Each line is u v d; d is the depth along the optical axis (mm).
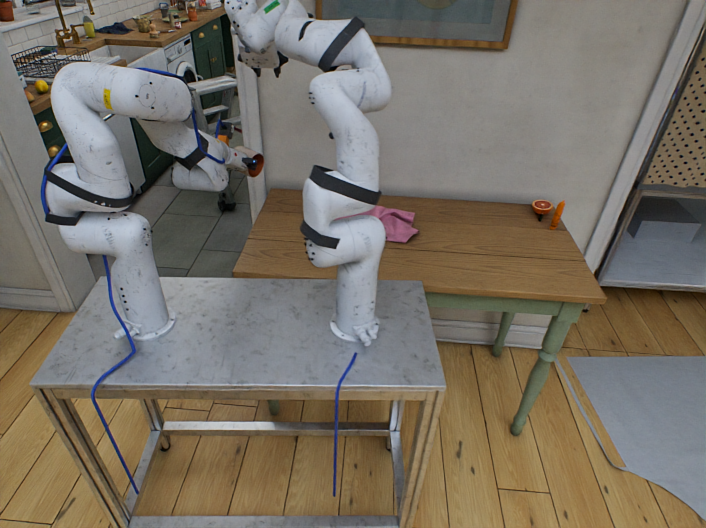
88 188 886
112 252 975
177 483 1668
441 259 1487
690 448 1842
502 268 1458
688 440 1872
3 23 2736
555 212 1624
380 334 1153
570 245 1576
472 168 1755
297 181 1844
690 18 1395
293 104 1663
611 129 1629
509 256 1516
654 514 1629
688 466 1780
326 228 921
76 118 824
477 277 1416
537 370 1630
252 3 1081
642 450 1829
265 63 1287
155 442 1643
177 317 1181
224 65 4800
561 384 2087
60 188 889
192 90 2905
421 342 1135
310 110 1671
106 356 1069
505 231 1636
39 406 1910
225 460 1744
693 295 2630
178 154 1058
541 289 1378
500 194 1810
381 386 1026
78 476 1678
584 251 1935
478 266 1462
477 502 1645
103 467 1257
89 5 2988
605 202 1790
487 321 2208
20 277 2271
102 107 836
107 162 870
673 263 2478
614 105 1580
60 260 2220
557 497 1668
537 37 1476
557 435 1873
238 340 1123
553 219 1639
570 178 1749
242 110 1673
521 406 1764
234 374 1038
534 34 1471
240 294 1260
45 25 3039
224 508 1602
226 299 1242
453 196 1831
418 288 1304
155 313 1099
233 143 4210
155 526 1417
